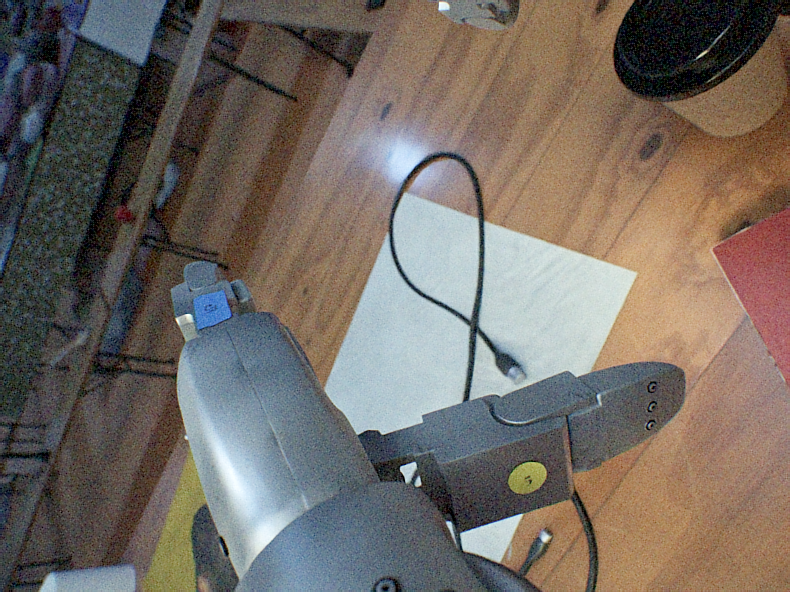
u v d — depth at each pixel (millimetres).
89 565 3294
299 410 137
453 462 140
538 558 418
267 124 2766
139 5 2882
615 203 437
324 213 753
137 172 4364
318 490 122
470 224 546
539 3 542
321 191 770
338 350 664
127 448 3246
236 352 154
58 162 2974
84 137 2991
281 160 2569
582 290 441
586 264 443
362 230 679
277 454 129
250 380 144
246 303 199
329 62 2426
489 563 104
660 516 366
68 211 3089
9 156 2991
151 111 4421
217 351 157
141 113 4660
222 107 3281
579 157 471
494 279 509
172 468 937
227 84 3300
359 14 1378
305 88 2543
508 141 534
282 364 149
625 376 156
